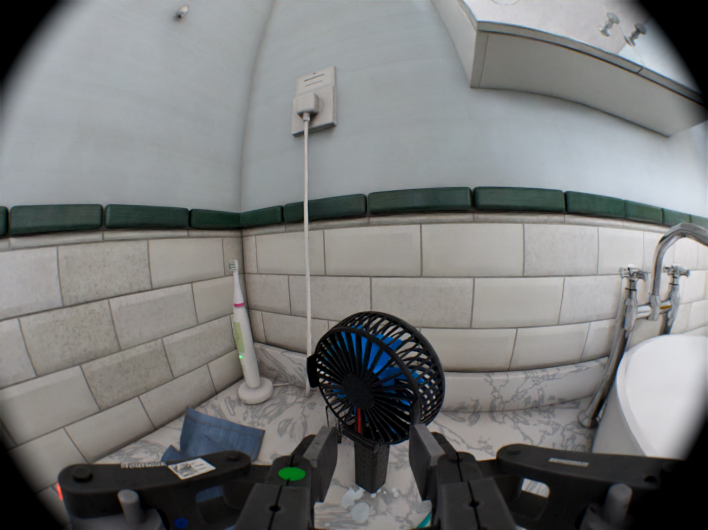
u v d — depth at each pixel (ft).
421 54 0.849
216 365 1.111
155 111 0.676
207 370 1.048
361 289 1.086
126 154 0.597
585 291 0.655
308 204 1.115
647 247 0.410
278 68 1.192
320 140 1.125
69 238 0.368
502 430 0.666
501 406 0.792
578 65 0.294
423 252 0.968
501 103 0.748
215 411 0.897
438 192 0.881
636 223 0.451
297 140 1.178
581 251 0.657
